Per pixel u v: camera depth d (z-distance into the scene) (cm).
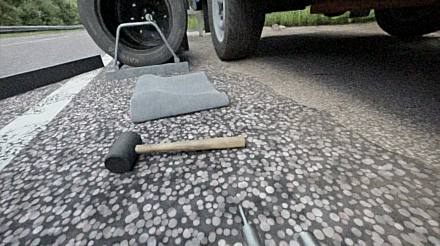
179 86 85.1
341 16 323.5
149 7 151.6
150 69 112.5
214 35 145.3
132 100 62.2
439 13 134.1
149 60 113.5
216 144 42.7
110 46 105.7
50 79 114.6
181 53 181.5
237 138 43.7
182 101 63.0
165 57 114.7
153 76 90.6
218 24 133.0
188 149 42.5
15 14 3148.3
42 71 110.2
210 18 146.8
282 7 128.8
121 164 38.2
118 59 110.0
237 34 104.6
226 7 97.0
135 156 41.4
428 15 141.3
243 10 95.3
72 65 127.1
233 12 95.4
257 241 23.7
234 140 43.2
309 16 347.4
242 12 95.8
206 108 62.9
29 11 3583.6
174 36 110.0
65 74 123.1
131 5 148.2
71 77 127.0
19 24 3250.4
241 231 25.7
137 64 113.5
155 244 25.2
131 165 39.3
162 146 42.3
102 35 102.5
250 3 94.1
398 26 160.3
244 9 95.1
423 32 146.9
